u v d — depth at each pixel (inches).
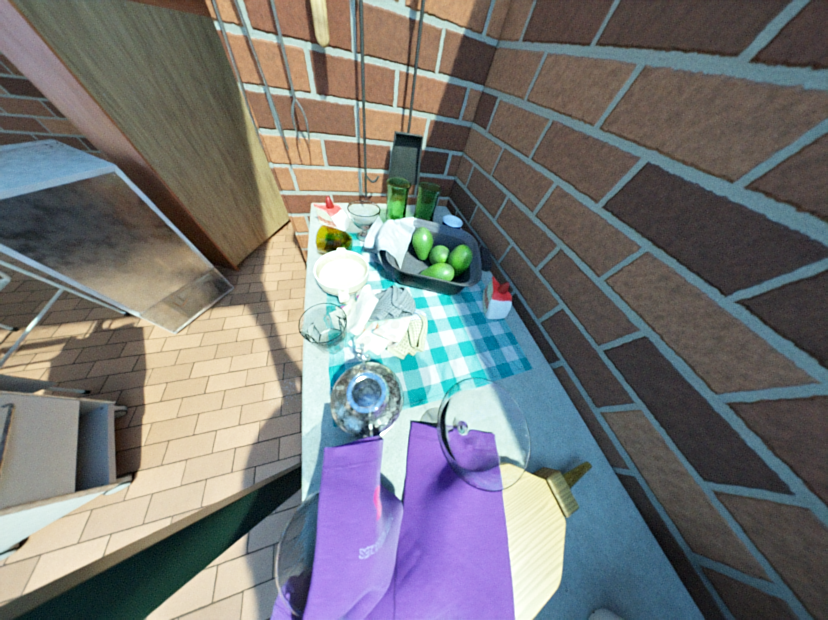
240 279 57.97
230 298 53.74
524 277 19.85
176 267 40.16
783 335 7.16
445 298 20.50
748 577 8.39
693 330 9.46
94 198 27.11
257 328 50.23
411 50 17.13
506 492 10.63
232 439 36.41
